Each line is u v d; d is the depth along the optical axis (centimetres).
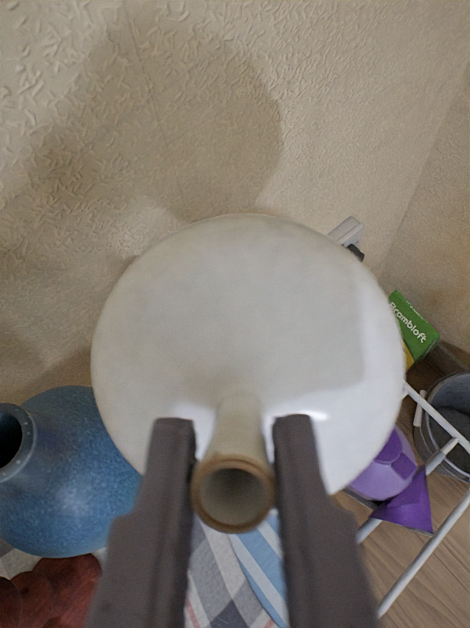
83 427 28.4
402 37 54.4
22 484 24.4
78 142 35.4
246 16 37.5
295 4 40.0
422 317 115.0
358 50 50.5
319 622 7.9
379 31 50.6
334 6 43.3
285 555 9.5
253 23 38.4
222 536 42.8
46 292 44.9
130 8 30.8
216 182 50.4
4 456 27.2
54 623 39.6
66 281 45.7
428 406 47.6
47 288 44.6
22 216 36.8
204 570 41.8
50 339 50.6
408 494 38.3
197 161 46.0
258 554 42.0
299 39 43.3
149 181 43.5
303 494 10.3
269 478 10.9
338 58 49.2
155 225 48.7
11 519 26.9
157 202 46.3
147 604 8.3
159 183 44.6
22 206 36.2
